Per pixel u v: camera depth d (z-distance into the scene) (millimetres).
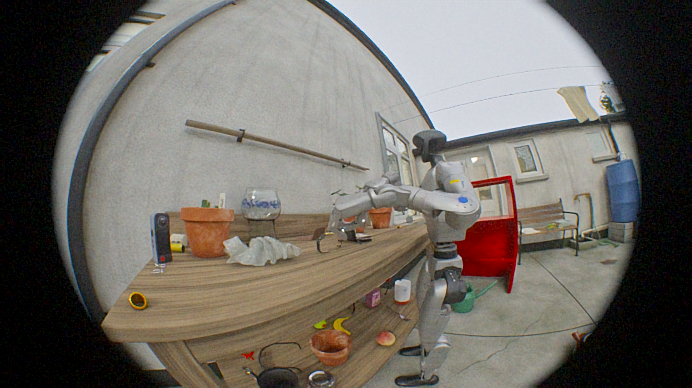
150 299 68
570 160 970
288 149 836
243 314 111
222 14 389
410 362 422
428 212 299
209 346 76
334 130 1165
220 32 443
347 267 292
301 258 363
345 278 237
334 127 1171
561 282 454
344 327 612
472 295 788
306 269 281
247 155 654
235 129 612
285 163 811
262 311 128
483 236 1330
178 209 403
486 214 2068
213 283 168
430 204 292
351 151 1286
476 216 243
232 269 242
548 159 1268
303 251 439
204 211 288
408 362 425
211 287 153
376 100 1982
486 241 1294
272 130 769
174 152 402
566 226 846
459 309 786
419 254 2272
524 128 1423
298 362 335
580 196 836
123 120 203
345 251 434
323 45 1271
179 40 272
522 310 478
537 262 995
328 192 1019
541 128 1235
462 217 250
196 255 275
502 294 785
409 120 3291
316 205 928
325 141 1071
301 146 908
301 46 1002
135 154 271
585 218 726
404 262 492
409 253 535
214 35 422
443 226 439
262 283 200
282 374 228
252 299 146
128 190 250
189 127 445
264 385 158
